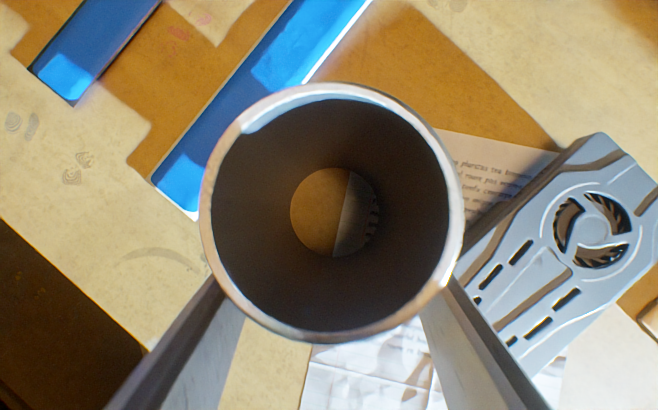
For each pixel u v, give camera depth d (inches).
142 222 7.24
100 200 7.31
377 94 2.65
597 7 7.21
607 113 7.05
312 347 6.94
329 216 7.11
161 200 7.26
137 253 7.20
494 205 6.85
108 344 42.37
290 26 7.27
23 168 7.42
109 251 7.23
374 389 6.82
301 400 6.87
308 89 2.68
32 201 7.36
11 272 43.46
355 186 7.12
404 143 3.13
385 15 7.36
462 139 7.11
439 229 2.80
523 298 5.86
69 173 7.38
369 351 6.88
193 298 2.90
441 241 2.68
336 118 3.41
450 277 3.12
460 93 7.19
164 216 7.24
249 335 7.00
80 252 7.25
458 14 7.31
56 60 7.41
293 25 7.27
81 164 7.38
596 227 5.87
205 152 7.15
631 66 7.09
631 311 6.76
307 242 7.09
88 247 7.25
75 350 42.47
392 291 3.06
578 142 6.26
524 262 5.87
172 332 2.45
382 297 3.08
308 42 7.23
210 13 7.51
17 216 7.35
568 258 5.84
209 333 2.62
